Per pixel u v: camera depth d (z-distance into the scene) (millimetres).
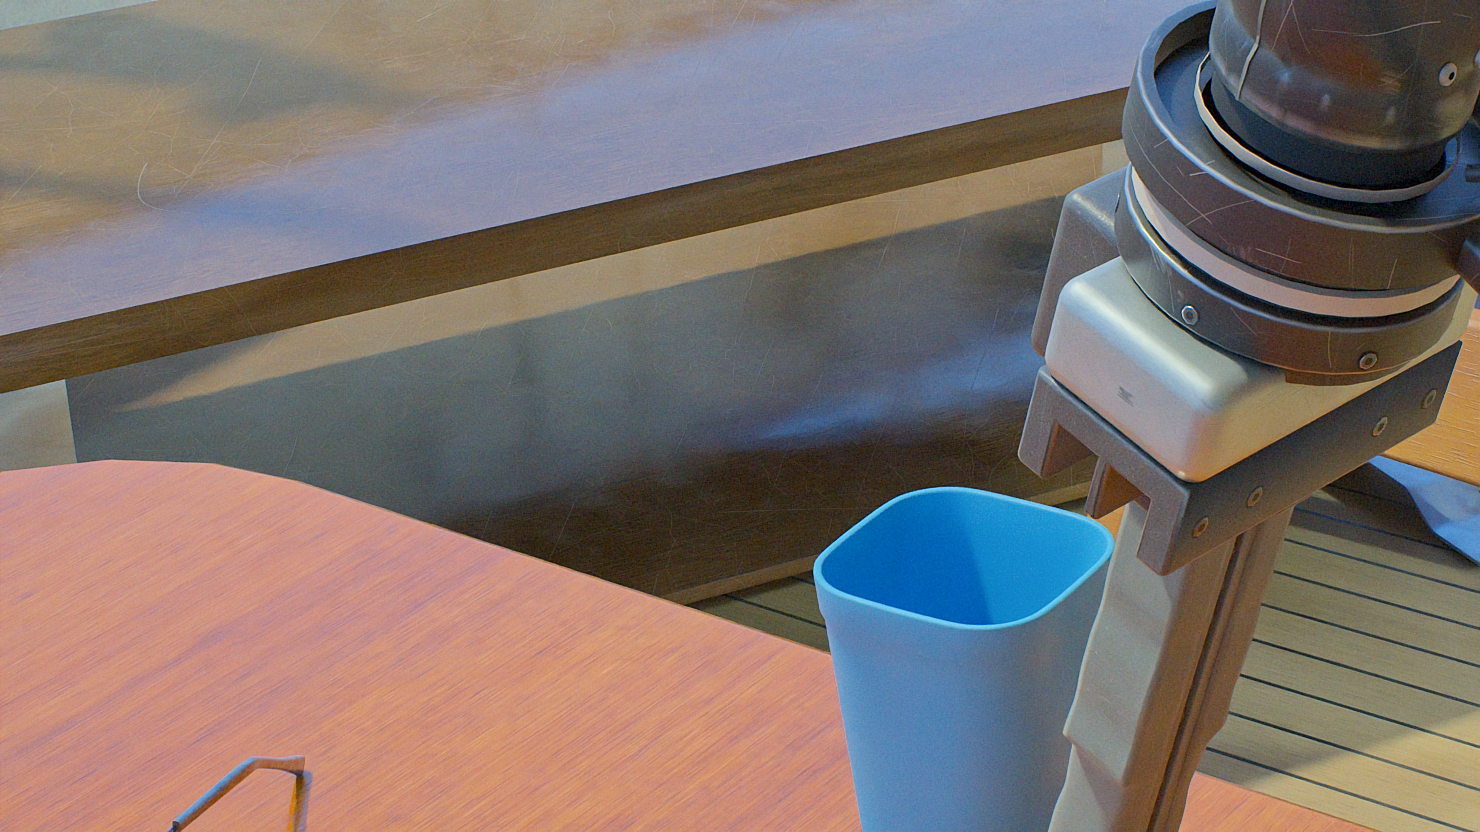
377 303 2133
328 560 1052
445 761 936
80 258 2141
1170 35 606
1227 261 575
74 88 2448
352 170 2258
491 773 928
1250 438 588
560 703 961
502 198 2193
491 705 963
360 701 969
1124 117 591
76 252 2151
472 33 2508
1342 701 2449
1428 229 562
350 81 2425
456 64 2445
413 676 981
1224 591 647
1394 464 2726
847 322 2709
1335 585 2610
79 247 2159
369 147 2296
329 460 2531
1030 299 2729
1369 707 2439
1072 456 616
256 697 975
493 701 965
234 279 2093
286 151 2299
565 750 937
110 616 1027
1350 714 2432
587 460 2504
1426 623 2547
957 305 2727
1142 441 589
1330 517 2715
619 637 995
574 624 1004
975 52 2400
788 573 2339
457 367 2674
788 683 964
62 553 1068
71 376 2062
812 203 2242
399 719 959
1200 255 578
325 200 2209
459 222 2159
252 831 908
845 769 919
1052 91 2316
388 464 2518
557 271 2844
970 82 2343
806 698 955
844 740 933
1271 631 2550
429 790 922
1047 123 2299
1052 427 606
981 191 2953
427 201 2196
